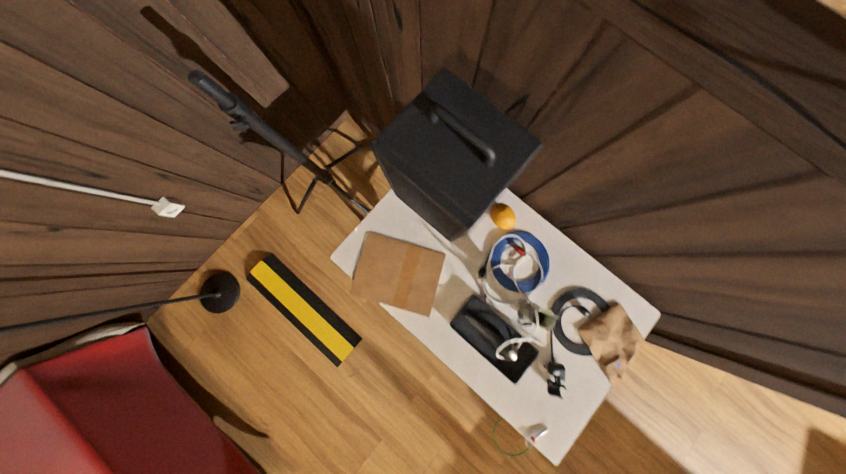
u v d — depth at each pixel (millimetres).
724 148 358
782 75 267
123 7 659
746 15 252
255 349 1484
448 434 1423
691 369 1482
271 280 1504
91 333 1208
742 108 310
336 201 1622
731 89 303
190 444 1188
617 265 836
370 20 704
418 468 1396
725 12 260
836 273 386
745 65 280
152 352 1366
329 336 1460
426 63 685
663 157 431
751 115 309
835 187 309
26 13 560
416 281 823
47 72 634
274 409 1437
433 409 1442
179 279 1487
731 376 1478
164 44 767
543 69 457
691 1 270
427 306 811
